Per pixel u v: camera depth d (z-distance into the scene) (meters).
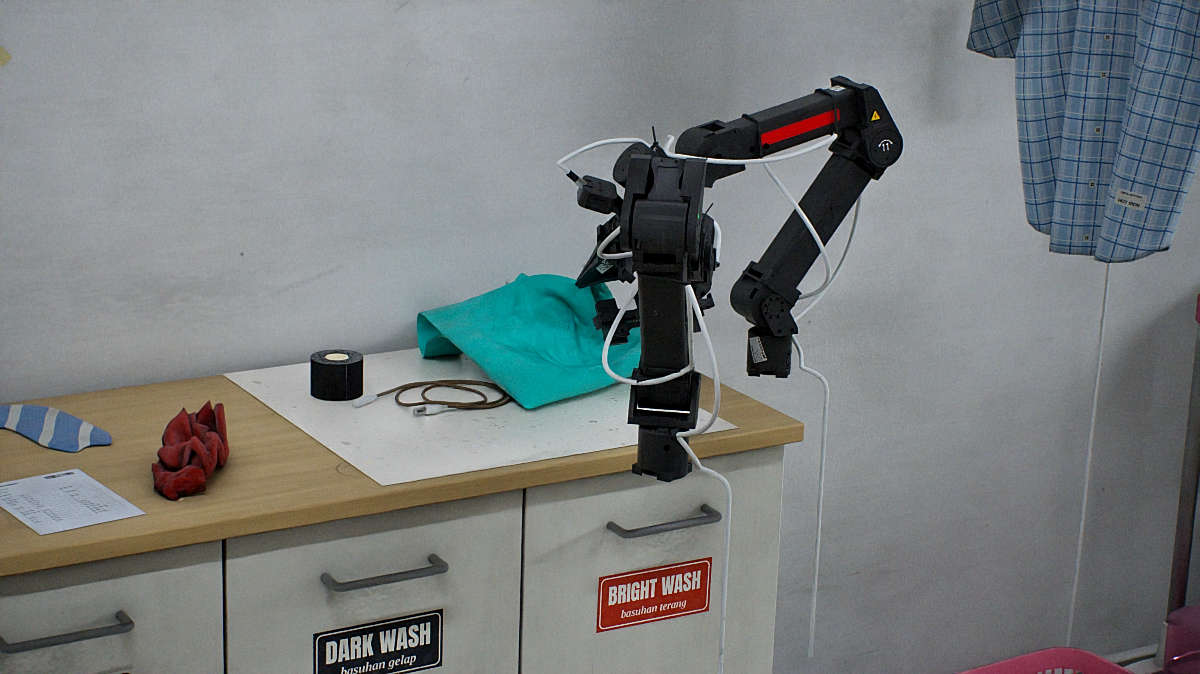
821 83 3.562
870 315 3.729
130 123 3.009
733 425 3.007
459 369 3.202
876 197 3.674
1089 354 4.002
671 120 3.438
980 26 3.574
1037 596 4.087
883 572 3.884
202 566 2.650
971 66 3.706
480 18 3.232
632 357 3.155
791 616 3.805
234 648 2.698
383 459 2.836
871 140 3.163
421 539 2.792
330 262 3.209
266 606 2.706
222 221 3.110
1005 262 3.849
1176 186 3.402
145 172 3.037
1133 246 3.440
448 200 3.279
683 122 3.450
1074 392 4.007
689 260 2.657
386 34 3.165
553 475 2.846
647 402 2.838
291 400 3.046
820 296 3.302
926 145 3.699
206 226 3.100
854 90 3.155
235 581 2.676
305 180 3.158
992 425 3.927
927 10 3.632
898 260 3.730
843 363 3.725
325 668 2.768
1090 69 3.448
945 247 3.774
